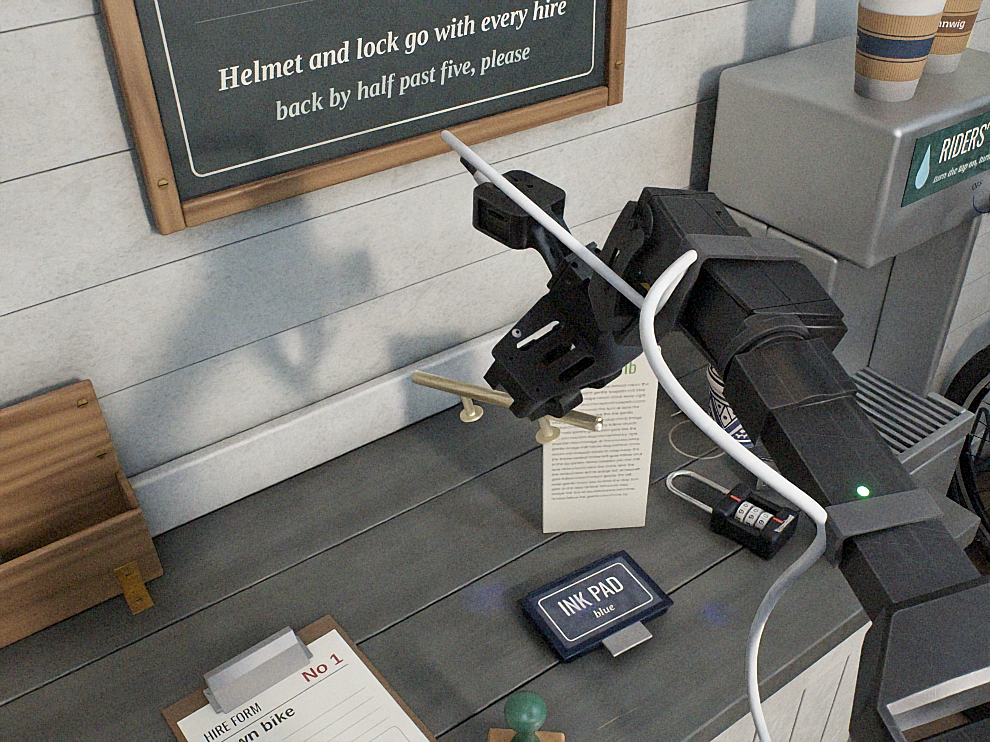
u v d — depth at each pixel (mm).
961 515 893
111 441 817
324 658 776
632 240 490
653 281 482
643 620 792
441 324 1019
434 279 983
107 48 689
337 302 924
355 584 848
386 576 855
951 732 299
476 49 863
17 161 689
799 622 795
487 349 1049
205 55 721
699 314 459
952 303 1220
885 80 922
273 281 869
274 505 937
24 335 754
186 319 835
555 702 739
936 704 312
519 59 897
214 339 862
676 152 1108
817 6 1132
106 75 697
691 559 860
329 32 772
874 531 357
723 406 959
